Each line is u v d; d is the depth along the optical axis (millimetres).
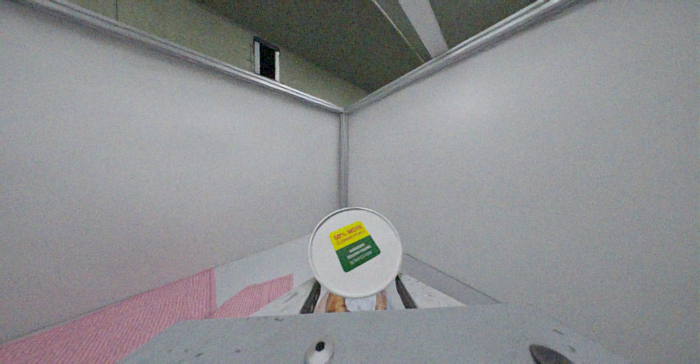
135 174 310
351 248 90
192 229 370
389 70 1480
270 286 335
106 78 285
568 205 236
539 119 258
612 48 207
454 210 362
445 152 376
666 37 181
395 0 850
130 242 307
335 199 697
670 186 180
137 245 313
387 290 327
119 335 237
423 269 395
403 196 473
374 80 1651
